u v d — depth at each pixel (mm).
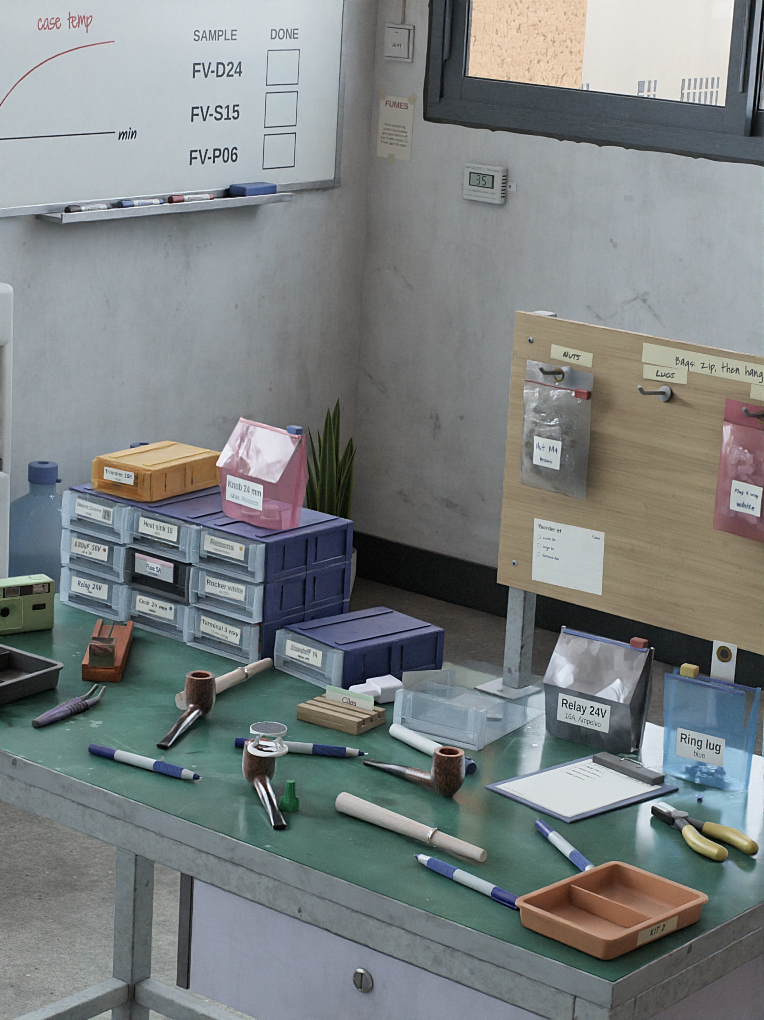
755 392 2700
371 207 5994
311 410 5994
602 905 2336
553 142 5626
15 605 3082
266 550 3003
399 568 6103
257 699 2906
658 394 2759
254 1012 2518
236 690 2933
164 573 3097
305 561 3066
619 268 5566
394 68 5882
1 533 4765
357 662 2959
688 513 2780
